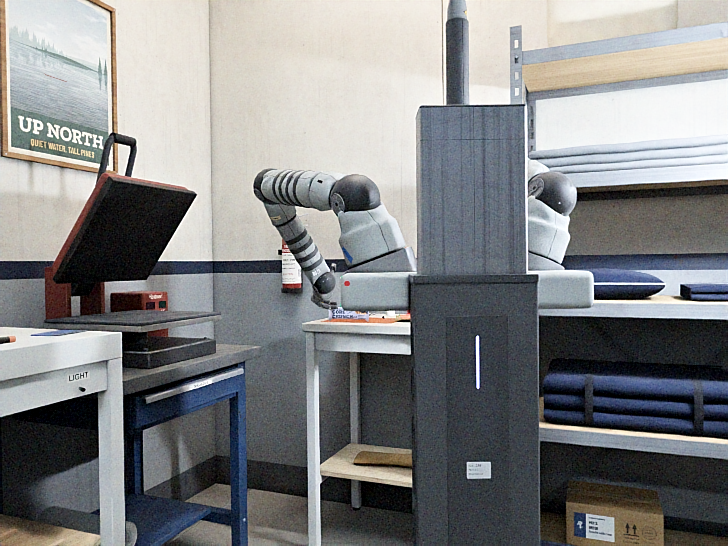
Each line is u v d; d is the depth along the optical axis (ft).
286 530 7.693
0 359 3.617
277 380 8.938
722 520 6.736
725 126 6.660
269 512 8.260
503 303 3.641
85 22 7.033
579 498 6.618
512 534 3.660
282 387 8.907
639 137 6.996
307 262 5.946
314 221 8.655
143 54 7.942
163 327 5.635
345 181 4.450
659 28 6.002
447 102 4.256
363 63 8.319
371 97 8.282
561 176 4.457
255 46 8.988
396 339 6.633
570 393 6.115
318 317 8.656
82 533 4.679
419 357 3.647
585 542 6.455
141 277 6.786
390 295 3.951
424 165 3.683
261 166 8.982
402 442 8.192
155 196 6.061
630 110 7.028
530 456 3.653
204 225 9.150
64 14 6.756
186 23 8.780
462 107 3.678
